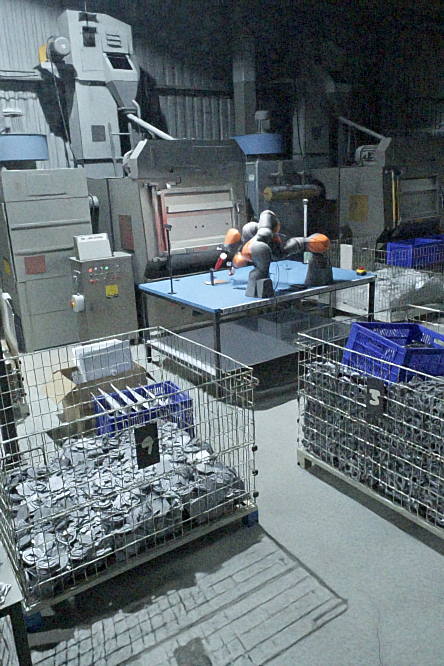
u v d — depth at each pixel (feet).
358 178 24.963
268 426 12.976
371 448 9.425
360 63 31.055
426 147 24.731
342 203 26.096
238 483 9.276
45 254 18.586
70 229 18.863
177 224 18.612
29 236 18.165
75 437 12.847
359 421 9.576
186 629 7.332
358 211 25.319
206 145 18.630
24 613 7.318
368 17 30.611
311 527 9.288
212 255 19.281
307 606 7.627
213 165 18.924
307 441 10.844
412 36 32.800
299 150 27.943
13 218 17.762
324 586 7.975
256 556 8.652
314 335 17.251
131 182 18.129
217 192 19.313
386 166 23.840
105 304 18.450
